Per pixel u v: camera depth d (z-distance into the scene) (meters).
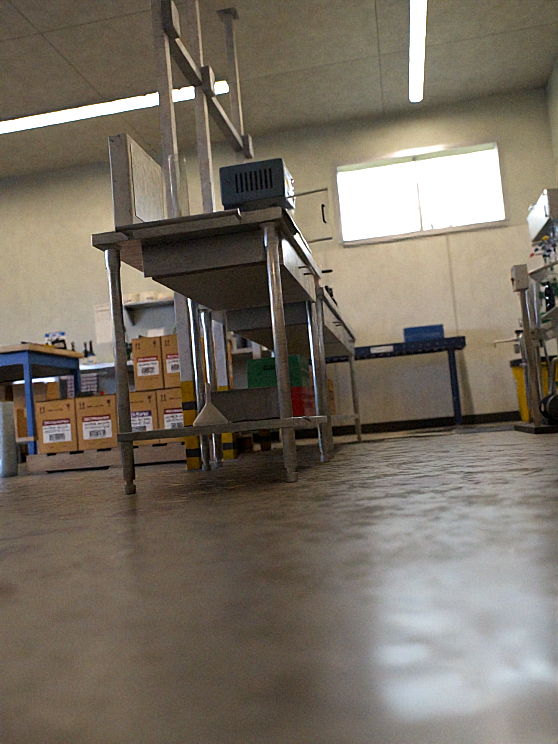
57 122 6.519
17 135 6.718
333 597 0.728
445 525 1.110
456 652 0.533
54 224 7.626
